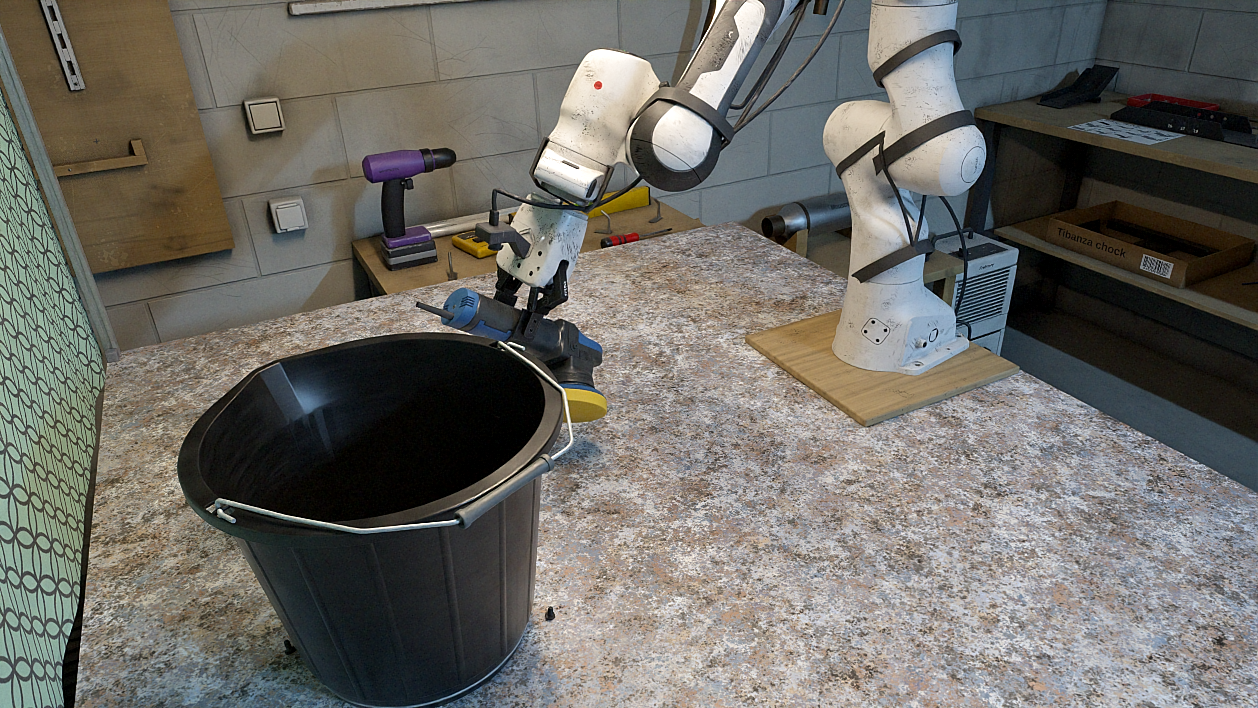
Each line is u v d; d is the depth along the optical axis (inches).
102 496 43.79
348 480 36.27
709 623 34.81
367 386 35.63
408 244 75.29
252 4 70.91
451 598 28.29
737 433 47.08
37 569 33.62
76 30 64.63
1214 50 109.20
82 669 33.72
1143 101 111.90
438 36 78.99
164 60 68.09
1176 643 33.14
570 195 39.60
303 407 34.32
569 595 36.47
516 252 40.43
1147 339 127.31
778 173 104.54
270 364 33.79
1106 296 131.55
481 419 35.99
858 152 47.59
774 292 63.65
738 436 46.81
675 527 40.20
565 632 34.63
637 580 37.15
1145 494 41.27
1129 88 120.22
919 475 43.18
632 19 87.36
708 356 55.09
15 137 49.69
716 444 46.20
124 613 36.36
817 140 105.33
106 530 41.34
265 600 36.78
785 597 35.97
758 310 60.97
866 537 39.15
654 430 47.61
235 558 39.25
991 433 46.30
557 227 39.22
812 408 49.12
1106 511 40.24
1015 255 112.05
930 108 43.88
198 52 70.48
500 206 88.86
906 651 33.21
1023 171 126.25
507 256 41.20
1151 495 41.19
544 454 27.41
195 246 74.80
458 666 30.39
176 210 72.92
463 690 31.56
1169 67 114.67
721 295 63.47
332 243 82.13
